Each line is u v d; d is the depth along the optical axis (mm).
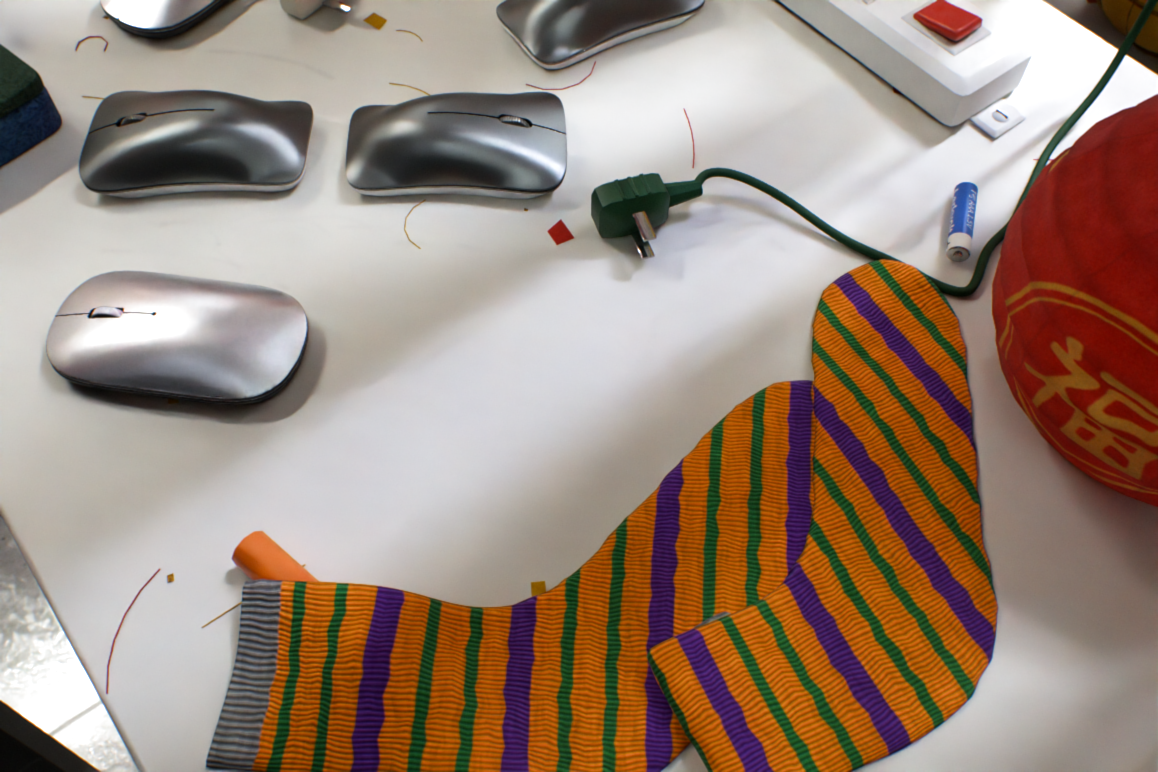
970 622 413
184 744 390
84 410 465
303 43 592
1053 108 567
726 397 471
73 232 519
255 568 412
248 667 401
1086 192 380
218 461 452
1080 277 369
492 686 394
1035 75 581
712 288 503
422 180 522
